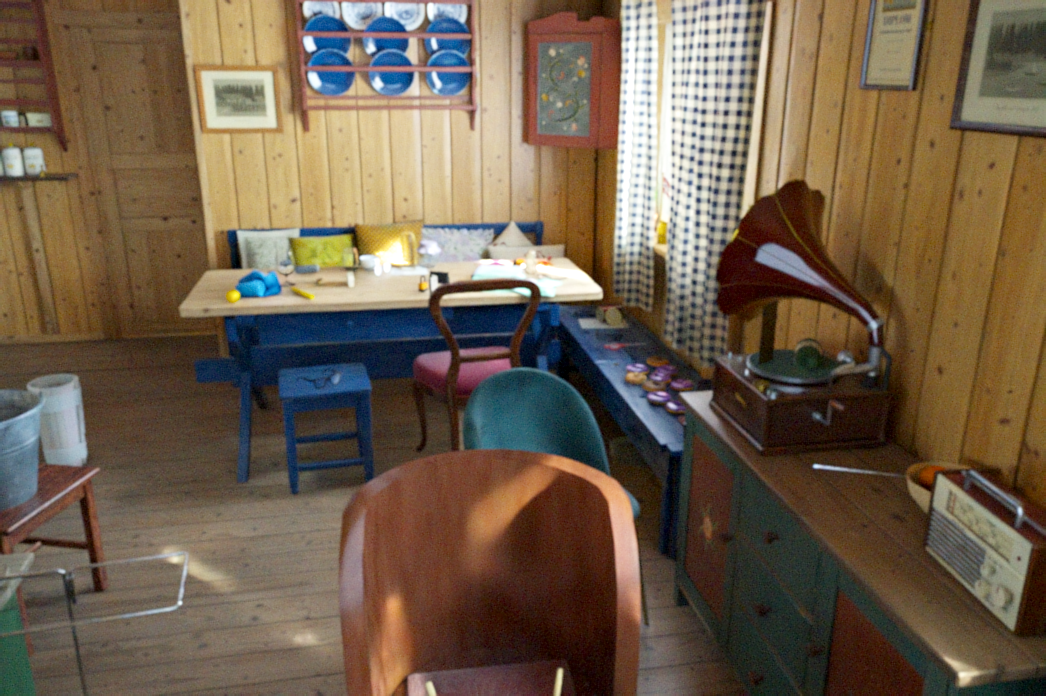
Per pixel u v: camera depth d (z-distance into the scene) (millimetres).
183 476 3736
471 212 5132
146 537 3254
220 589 2931
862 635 1756
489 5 4792
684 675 2523
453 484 1820
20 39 4875
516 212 5182
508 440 2802
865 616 1741
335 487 3640
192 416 4377
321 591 2919
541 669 1840
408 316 3765
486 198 5122
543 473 1805
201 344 5513
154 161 5346
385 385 4811
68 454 3755
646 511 3451
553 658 1916
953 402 2108
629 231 4049
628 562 1649
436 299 3358
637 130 3906
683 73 3408
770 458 2219
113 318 5565
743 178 3048
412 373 4158
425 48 4802
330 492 3597
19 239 5334
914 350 2247
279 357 4015
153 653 2614
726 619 2432
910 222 2236
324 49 4690
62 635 2698
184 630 2719
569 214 5245
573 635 1858
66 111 5162
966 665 1457
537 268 4277
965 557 1664
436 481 1800
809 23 2679
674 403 3274
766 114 2989
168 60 5195
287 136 4814
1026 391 1874
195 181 5438
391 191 5015
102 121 5225
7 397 2683
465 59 4782
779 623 2107
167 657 2596
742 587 2311
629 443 3912
